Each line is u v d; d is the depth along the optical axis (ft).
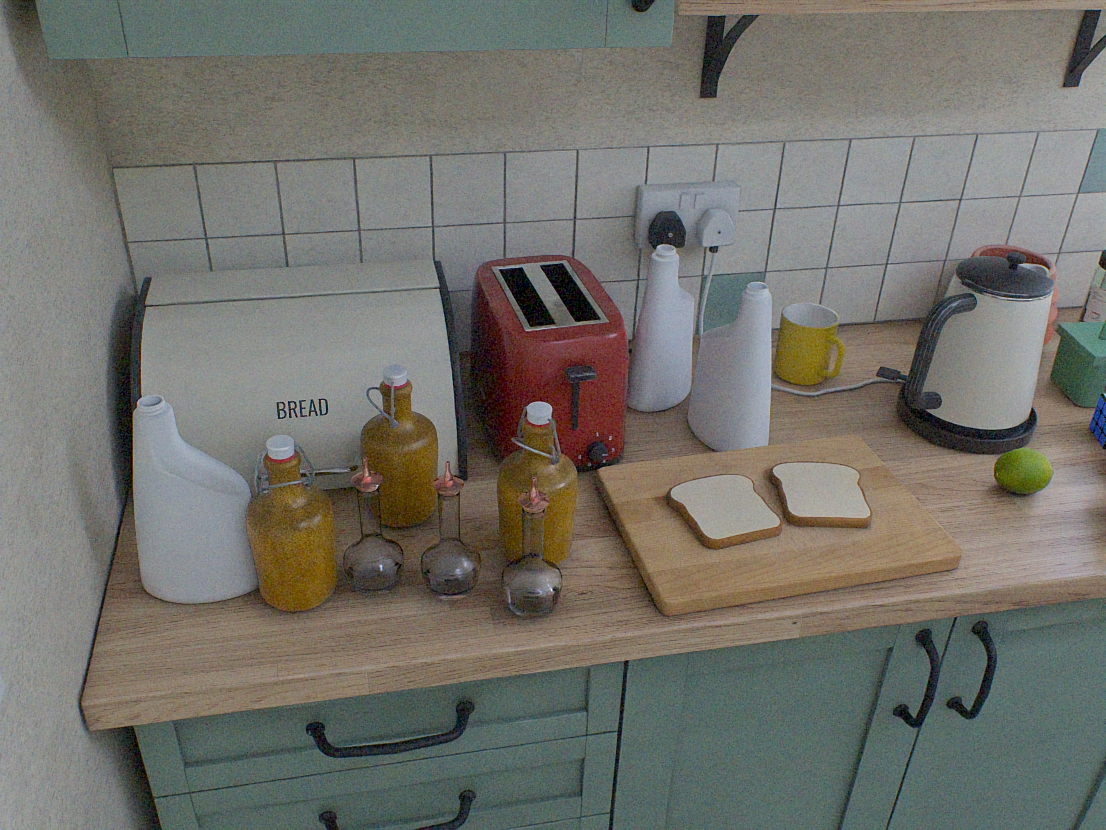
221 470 3.413
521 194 4.704
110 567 3.749
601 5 3.346
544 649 3.446
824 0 3.848
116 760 3.599
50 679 2.954
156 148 4.298
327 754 3.508
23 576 2.800
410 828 4.000
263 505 3.358
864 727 4.276
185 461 3.344
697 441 4.486
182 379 3.928
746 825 4.485
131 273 4.561
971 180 5.135
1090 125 5.127
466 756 3.840
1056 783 4.803
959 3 3.959
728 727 4.098
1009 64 4.864
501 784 4.007
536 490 3.328
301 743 3.666
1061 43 4.859
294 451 3.309
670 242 4.769
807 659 3.971
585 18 3.358
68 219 3.587
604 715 3.870
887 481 4.149
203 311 4.119
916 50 4.734
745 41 4.552
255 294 4.222
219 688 3.252
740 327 4.160
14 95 3.094
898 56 4.732
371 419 3.834
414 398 4.062
